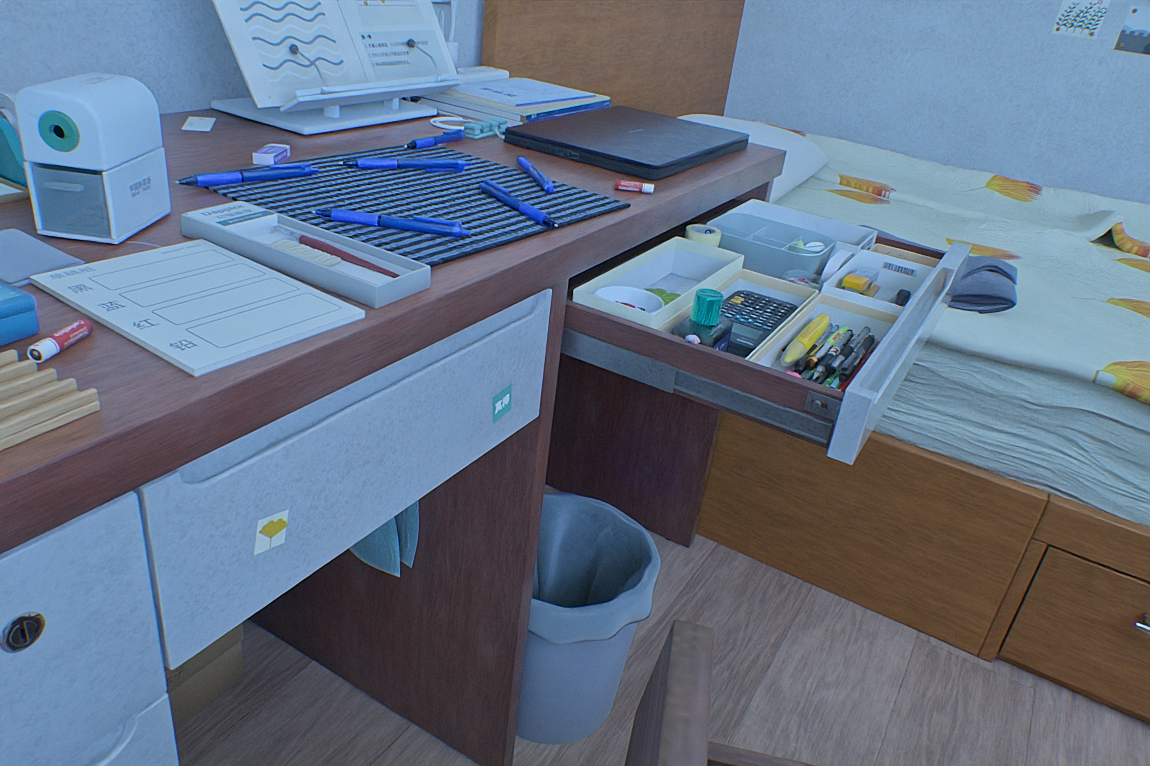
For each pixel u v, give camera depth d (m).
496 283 0.704
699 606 1.477
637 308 0.897
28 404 0.434
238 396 0.500
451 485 0.976
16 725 0.448
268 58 0.982
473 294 0.680
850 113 2.399
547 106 1.260
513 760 1.161
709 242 1.056
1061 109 2.141
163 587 0.505
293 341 0.547
